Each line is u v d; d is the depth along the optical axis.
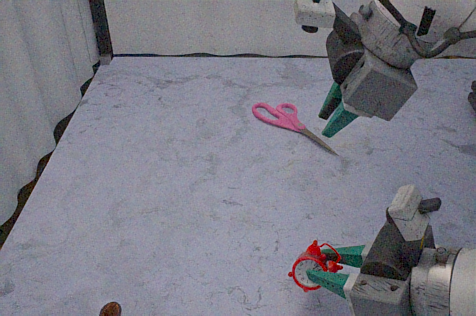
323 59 1.082
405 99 0.508
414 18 0.469
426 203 0.445
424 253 0.481
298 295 0.606
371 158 0.813
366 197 0.741
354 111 0.540
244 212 0.718
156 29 1.070
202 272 0.635
